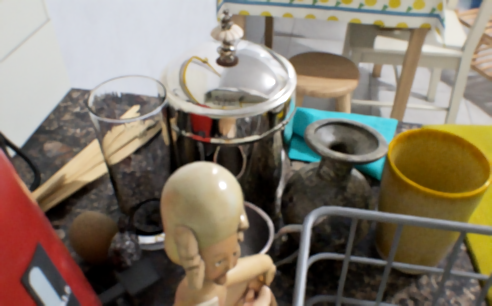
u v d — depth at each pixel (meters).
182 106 0.360
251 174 0.397
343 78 1.531
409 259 0.394
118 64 0.793
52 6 0.585
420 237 0.369
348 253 0.330
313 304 0.389
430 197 0.336
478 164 0.371
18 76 0.523
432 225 0.299
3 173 0.215
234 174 0.392
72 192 0.477
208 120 0.355
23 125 0.542
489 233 0.295
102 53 0.731
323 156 0.348
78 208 0.469
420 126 0.573
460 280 0.407
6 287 0.211
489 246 0.429
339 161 0.343
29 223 0.229
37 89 0.561
